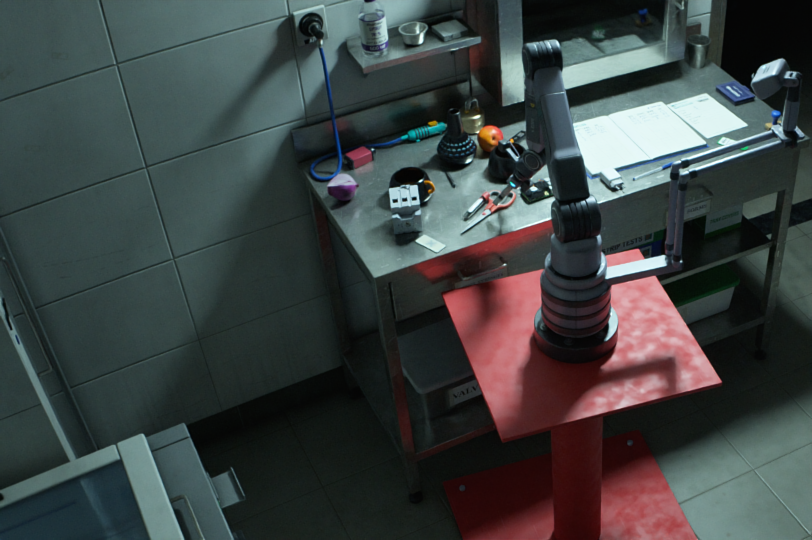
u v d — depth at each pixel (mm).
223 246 2965
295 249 3111
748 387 3684
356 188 2782
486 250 2755
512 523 3240
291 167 2920
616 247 3205
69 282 2757
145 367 3081
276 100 2756
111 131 2550
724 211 3360
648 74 3297
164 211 2786
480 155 2959
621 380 2558
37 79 2352
